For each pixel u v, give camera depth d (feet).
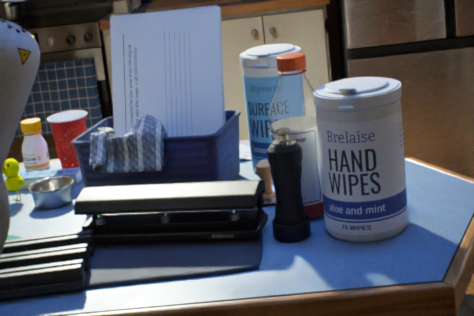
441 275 3.947
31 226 5.211
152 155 5.172
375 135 4.266
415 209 4.736
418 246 4.275
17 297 4.228
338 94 4.307
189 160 5.199
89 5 15.943
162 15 5.699
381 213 4.357
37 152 6.249
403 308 3.877
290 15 13.988
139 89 5.729
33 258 4.392
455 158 13.621
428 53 13.274
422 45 13.402
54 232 5.067
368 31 13.238
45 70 14.059
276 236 4.538
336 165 4.349
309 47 14.091
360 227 4.373
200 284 4.162
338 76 16.263
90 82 14.069
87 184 5.420
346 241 4.438
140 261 4.472
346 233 4.413
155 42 5.702
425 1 13.091
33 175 5.918
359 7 13.166
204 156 5.167
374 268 4.099
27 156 6.256
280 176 4.444
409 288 3.869
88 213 4.691
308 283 4.032
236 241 4.570
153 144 5.174
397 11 13.140
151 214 4.782
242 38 14.113
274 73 5.381
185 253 4.504
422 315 3.880
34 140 6.250
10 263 4.392
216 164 5.193
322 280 4.044
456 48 13.266
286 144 4.422
